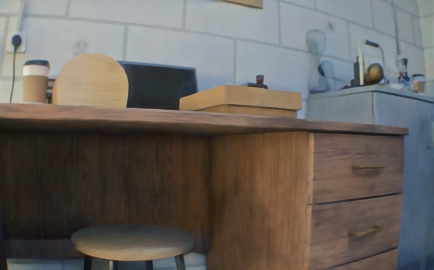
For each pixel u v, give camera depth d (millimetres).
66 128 955
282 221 999
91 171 1190
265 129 900
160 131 1073
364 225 997
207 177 1383
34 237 1088
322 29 1745
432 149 1499
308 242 902
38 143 1110
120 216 1230
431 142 1500
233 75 1508
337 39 1791
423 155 1459
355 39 1857
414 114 1430
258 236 1098
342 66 1799
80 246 799
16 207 1066
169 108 1274
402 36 2079
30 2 1140
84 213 1173
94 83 721
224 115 784
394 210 1066
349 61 1827
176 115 736
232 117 793
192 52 1428
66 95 693
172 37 1391
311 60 1703
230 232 1247
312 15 1720
